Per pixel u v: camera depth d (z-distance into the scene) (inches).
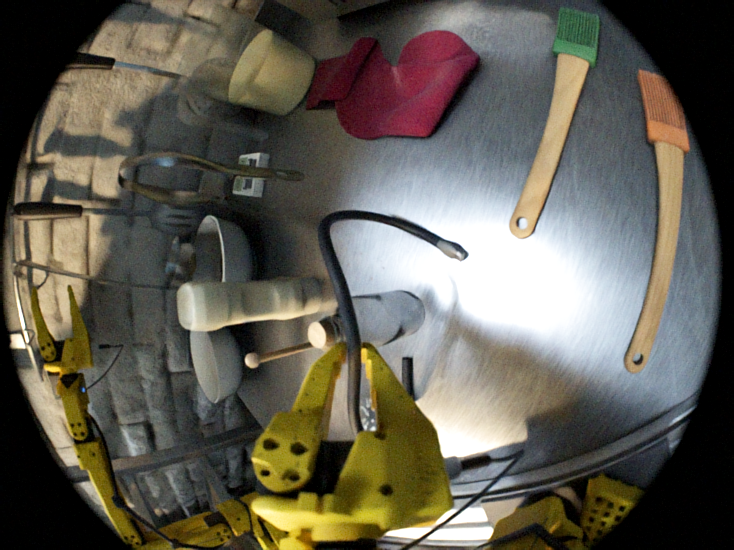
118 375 15.52
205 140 15.63
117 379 15.46
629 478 2.92
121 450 16.38
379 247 9.86
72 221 10.45
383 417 3.97
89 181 10.64
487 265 7.39
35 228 8.22
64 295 10.97
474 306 7.66
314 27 12.46
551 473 5.26
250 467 32.46
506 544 2.92
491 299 7.32
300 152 12.84
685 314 3.52
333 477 2.98
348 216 8.02
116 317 14.51
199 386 22.20
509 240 6.95
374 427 10.13
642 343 4.22
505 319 7.05
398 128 8.54
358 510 2.31
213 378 17.78
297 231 12.96
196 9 10.06
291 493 2.67
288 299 9.84
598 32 3.96
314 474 3.00
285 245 13.63
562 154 5.75
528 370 6.54
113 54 8.04
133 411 17.01
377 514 2.29
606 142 4.85
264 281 9.49
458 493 7.03
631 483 2.83
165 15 8.97
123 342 15.57
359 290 10.51
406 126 8.26
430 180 8.47
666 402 3.59
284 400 14.35
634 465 2.94
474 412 7.54
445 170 8.11
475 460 3.61
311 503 2.25
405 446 3.24
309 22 12.83
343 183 10.95
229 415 26.28
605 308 5.20
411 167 8.90
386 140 9.52
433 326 8.54
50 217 7.71
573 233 5.76
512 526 3.38
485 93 6.98
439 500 2.56
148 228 14.97
